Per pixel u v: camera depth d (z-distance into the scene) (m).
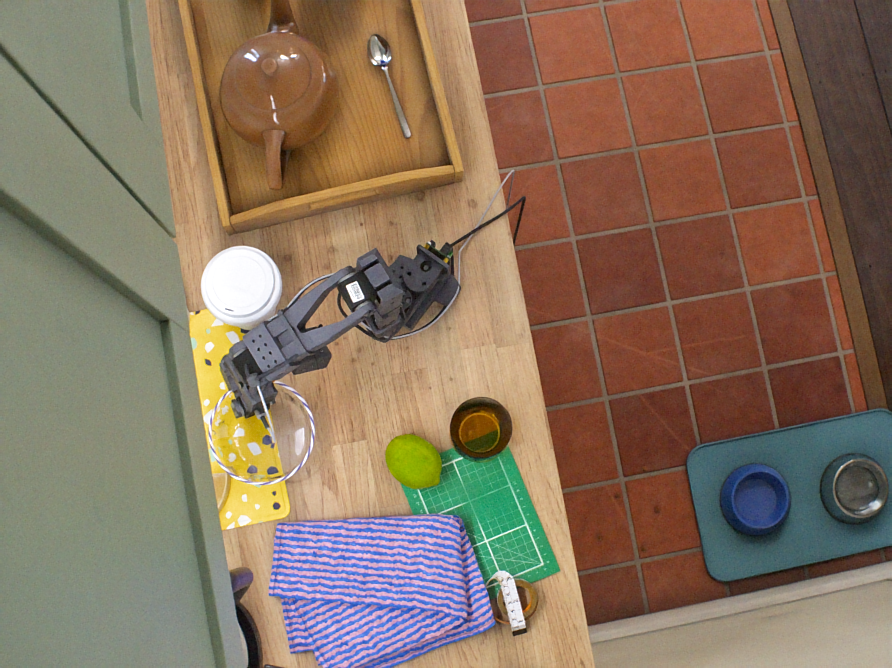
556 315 2.383
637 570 2.308
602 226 2.413
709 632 1.970
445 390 1.444
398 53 1.501
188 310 1.457
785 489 2.288
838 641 1.585
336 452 1.432
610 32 2.479
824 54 2.476
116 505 0.631
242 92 1.366
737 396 2.361
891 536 2.314
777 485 2.306
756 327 2.385
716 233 2.412
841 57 2.475
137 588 0.640
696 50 2.474
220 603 0.821
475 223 1.477
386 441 1.434
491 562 1.411
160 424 0.779
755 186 2.429
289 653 1.394
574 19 2.482
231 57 1.391
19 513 0.477
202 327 1.452
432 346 1.453
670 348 2.375
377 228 1.475
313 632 1.376
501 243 1.473
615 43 2.474
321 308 1.459
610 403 2.357
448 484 1.425
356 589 1.374
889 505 2.324
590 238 2.408
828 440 2.344
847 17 2.490
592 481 2.333
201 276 1.464
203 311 1.455
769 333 2.381
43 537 0.501
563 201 2.422
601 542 2.314
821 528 2.316
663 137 2.443
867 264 2.405
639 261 2.402
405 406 1.441
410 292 1.397
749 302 2.393
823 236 2.413
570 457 2.340
